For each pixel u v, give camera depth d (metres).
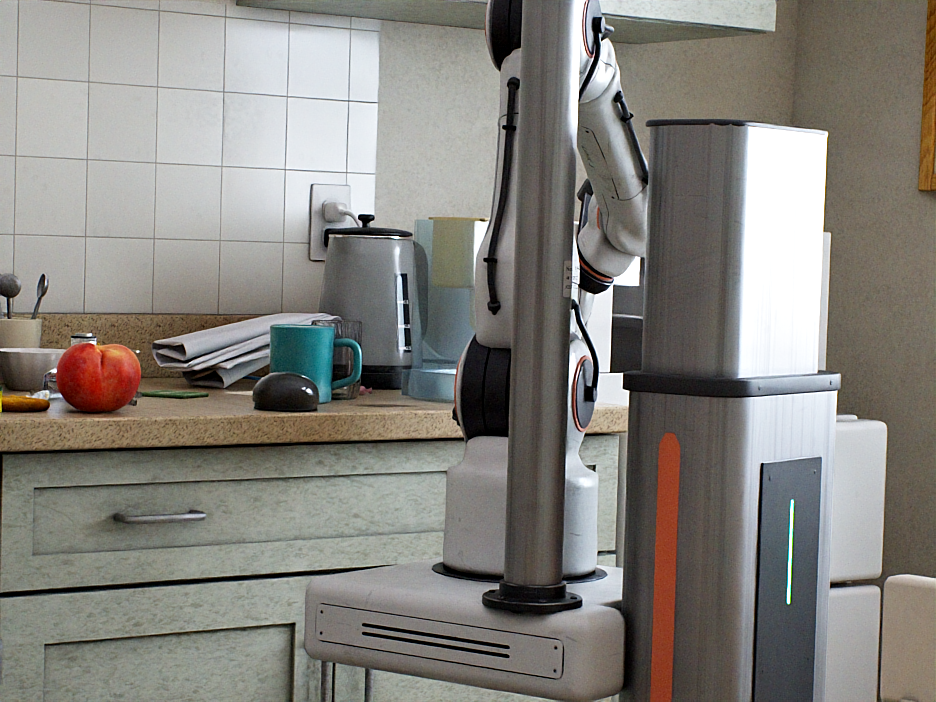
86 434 2.557
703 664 2.004
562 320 2.020
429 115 3.569
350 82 3.475
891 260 3.828
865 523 3.336
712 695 2.006
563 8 2.000
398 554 2.843
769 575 2.046
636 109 3.809
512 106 2.194
